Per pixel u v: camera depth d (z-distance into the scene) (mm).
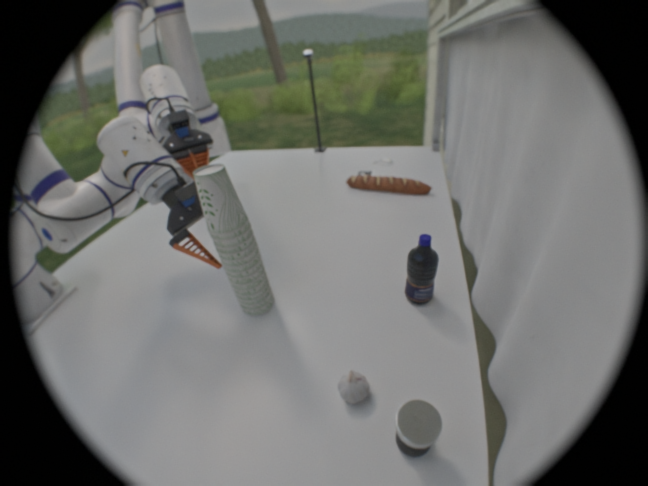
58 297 707
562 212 263
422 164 1254
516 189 392
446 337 519
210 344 561
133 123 498
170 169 512
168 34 864
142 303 681
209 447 395
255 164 1505
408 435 316
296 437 401
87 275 808
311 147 4579
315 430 408
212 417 435
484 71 630
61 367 522
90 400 460
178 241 511
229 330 588
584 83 227
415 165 1252
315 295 648
